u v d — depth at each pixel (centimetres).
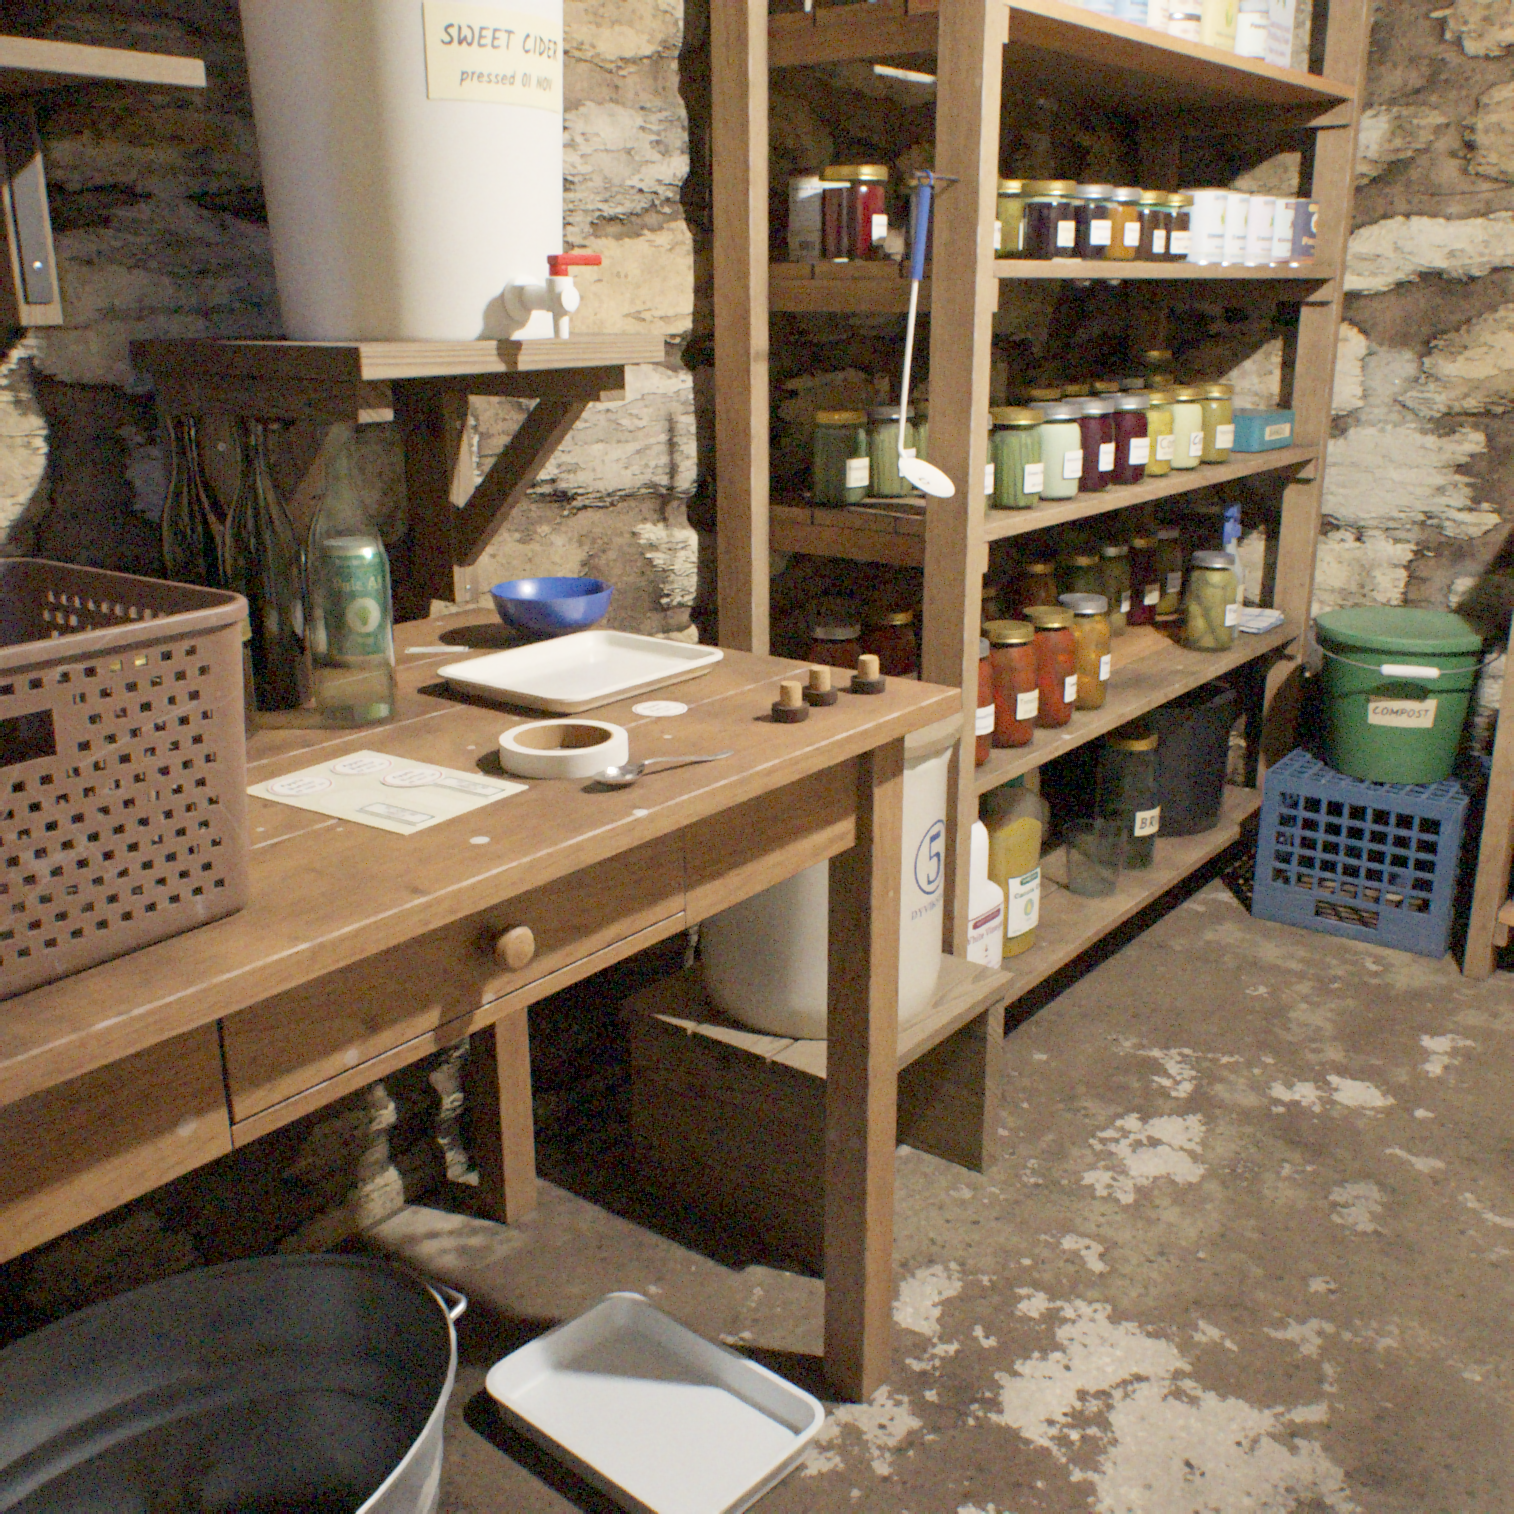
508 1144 188.7
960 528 190.5
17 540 142.1
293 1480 147.2
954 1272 181.8
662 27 196.0
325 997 96.1
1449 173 272.8
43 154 138.4
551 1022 213.8
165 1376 141.7
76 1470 137.3
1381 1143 208.5
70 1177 84.4
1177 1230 189.6
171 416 148.6
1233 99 267.8
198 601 91.2
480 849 102.7
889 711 135.5
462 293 136.4
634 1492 143.3
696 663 145.2
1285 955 267.1
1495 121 264.6
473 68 131.2
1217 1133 211.2
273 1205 181.0
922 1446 154.5
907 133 244.5
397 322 135.8
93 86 121.5
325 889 96.0
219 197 153.3
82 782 81.4
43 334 140.5
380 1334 143.6
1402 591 293.6
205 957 86.3
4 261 134.1
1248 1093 221.6
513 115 135.0
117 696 82.0
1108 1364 166.1
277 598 166.9
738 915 179.3
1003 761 212.2
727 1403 160.1
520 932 104.6
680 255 204.4
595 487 199.3
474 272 136.3
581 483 197.3
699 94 204.9
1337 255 278.0
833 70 226.3
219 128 150.1
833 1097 152.6
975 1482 149.8
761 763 120.9
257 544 146.1
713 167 200.5
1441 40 269.0
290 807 111.3
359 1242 188.1
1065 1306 175.6
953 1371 165.2
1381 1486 149.1
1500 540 282.0
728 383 207.1
